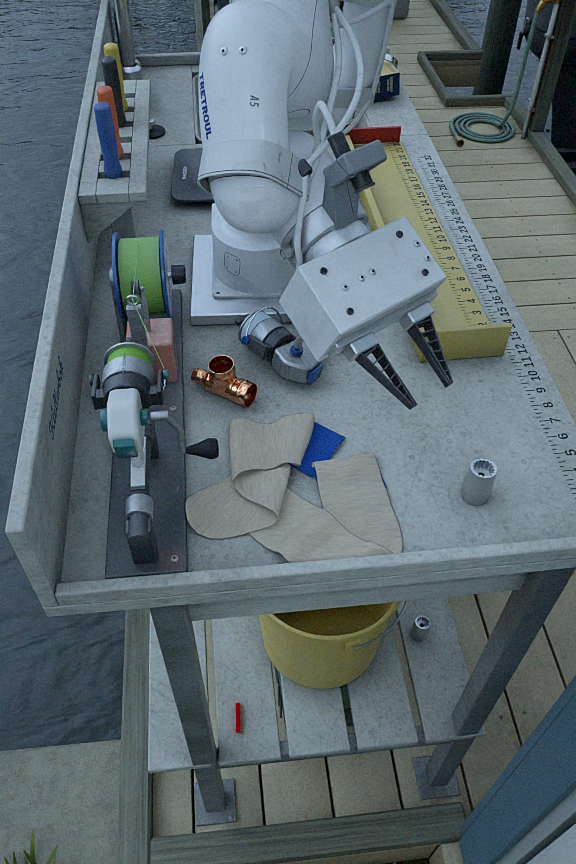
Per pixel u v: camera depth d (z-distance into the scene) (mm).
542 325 2372
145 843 1316
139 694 1501
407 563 704
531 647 1626
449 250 1082
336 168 541
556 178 2987
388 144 1300
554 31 2894
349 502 771
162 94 1442
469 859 1294
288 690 1257
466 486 767
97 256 1072
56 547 702
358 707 1239
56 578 692
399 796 1439
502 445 834
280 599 840
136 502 681
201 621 1342
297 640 1108
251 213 573
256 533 748
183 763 1174
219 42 540
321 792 1420
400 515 767
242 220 579
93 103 1130
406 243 612
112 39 1452
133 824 1337
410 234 615
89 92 1148
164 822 1380
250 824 1380
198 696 964
